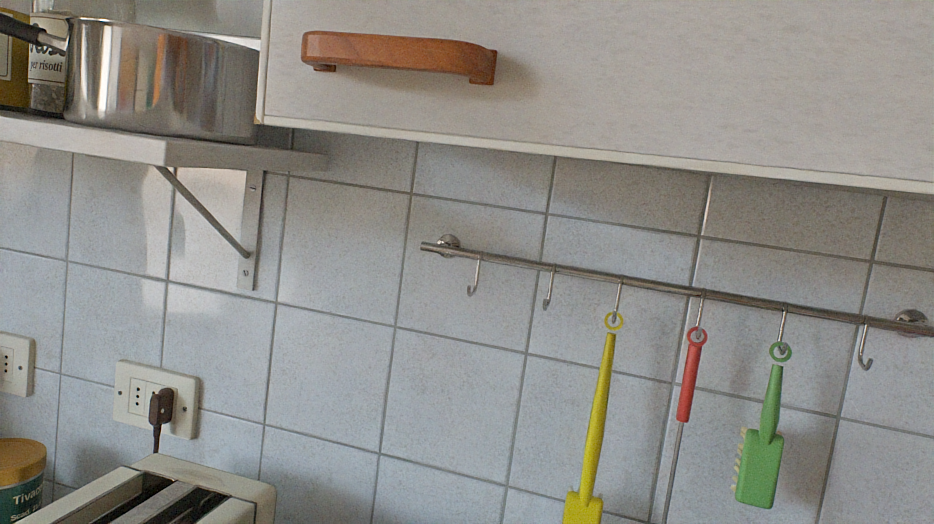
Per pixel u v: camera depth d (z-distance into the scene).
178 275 0.844
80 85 0.602
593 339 0.712
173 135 0.608
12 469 0.788
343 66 0.415
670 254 0.683
